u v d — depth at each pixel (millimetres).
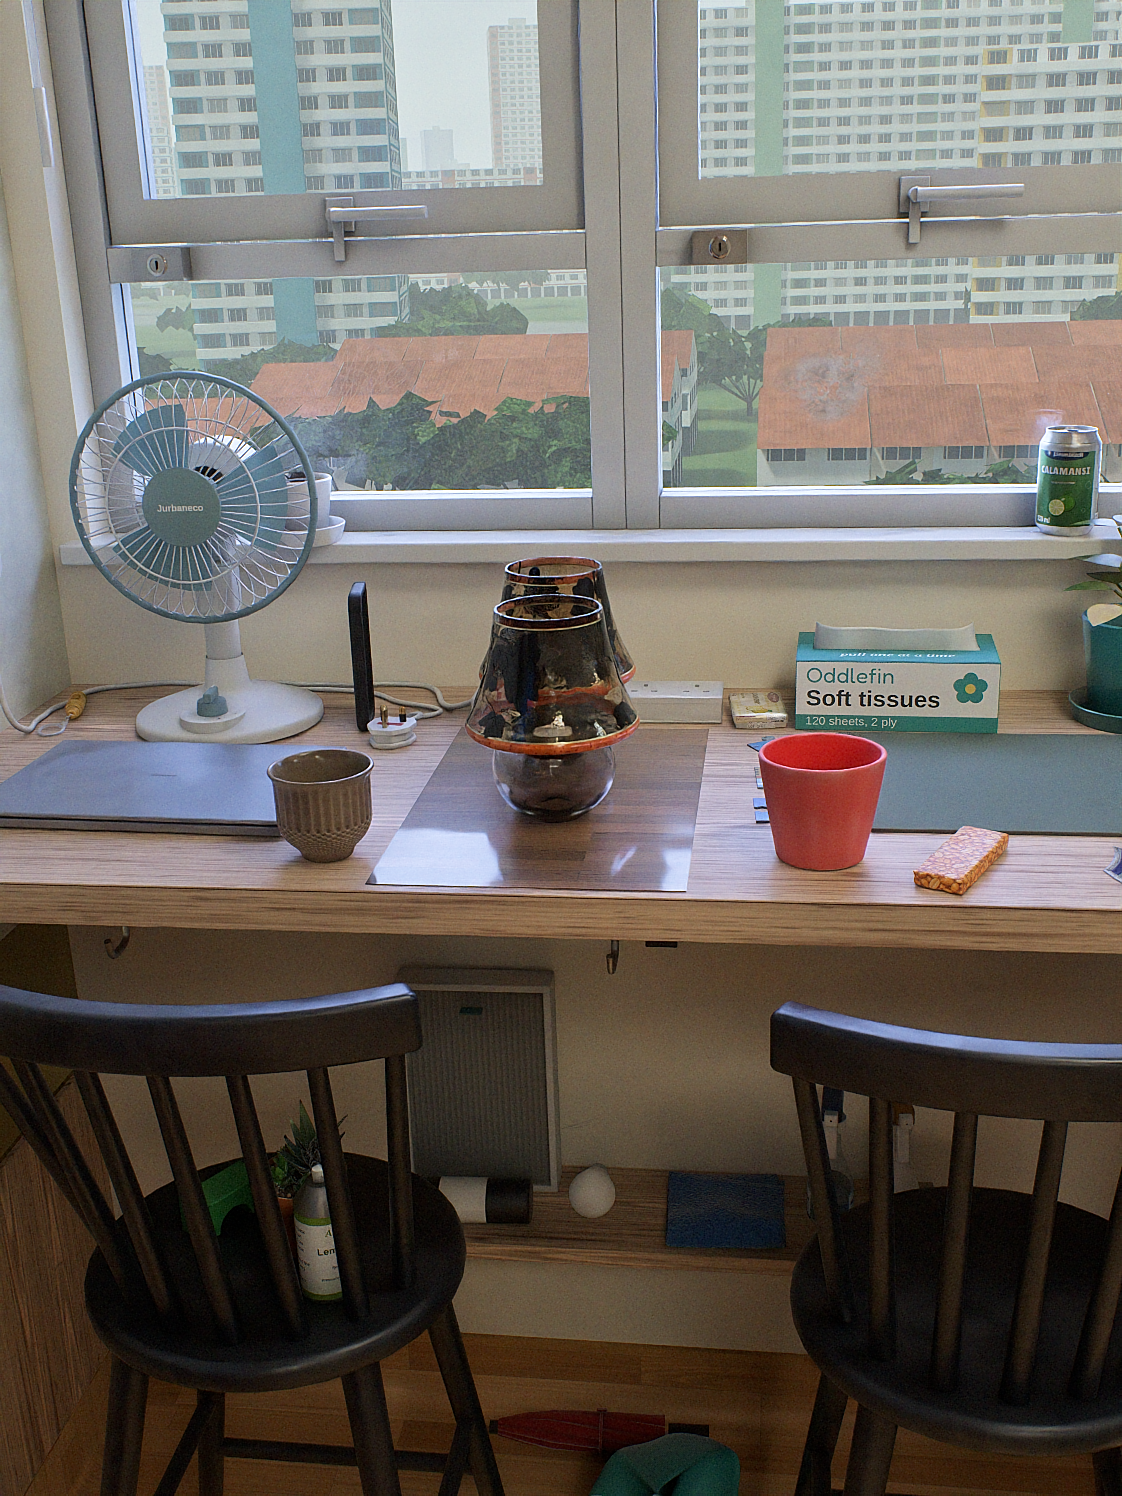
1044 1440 1318
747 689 1875
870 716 1706
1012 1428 1323
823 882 1335
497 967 2046
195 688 1821
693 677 1885
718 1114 2073
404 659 1926
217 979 2107
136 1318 1492
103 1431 2214
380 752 1699
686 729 1735
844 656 1708
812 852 1348
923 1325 1450
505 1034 2015
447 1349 1740
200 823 1484
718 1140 2085
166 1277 1432
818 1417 1705
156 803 1519
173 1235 1616
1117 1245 1235
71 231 1868
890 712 1701
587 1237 1975
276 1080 2146
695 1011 2028
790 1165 2083
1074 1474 2105
